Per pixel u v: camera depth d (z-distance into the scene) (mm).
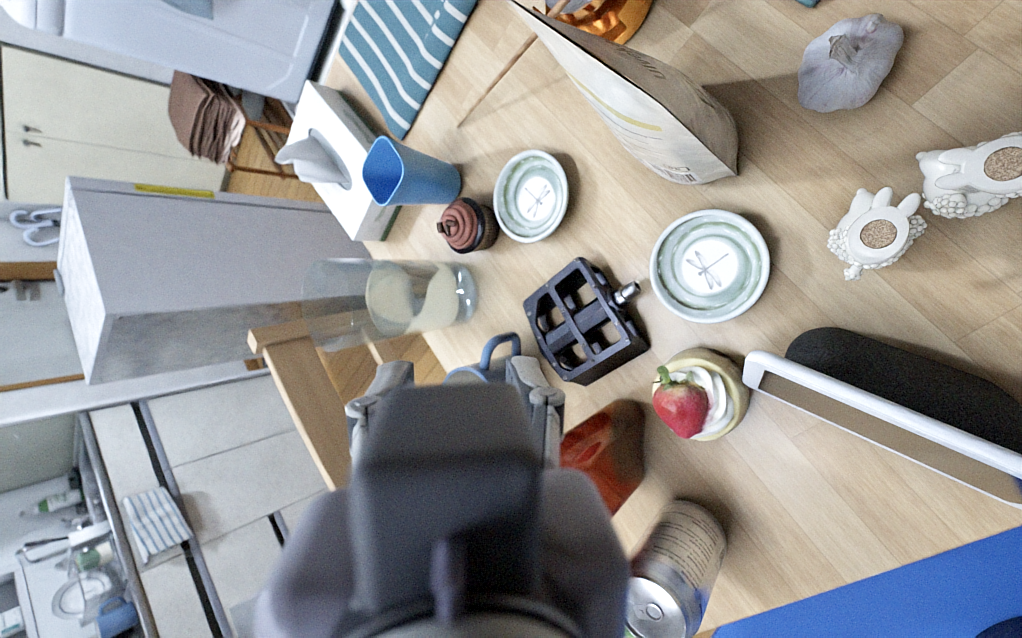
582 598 60
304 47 1657
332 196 601
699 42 356
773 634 495
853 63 261
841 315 321
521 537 51
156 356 1352
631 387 427
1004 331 272
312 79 1864
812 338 302
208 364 1571
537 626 51
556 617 54
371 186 480
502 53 470
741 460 374
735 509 382
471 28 491
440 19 494
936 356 292
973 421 229
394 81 567
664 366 340
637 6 357
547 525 67
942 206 249
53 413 1475
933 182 259
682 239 371
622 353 406
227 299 1285
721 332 372
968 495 291
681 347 394
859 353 273
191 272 1252
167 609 1350
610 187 416
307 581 56
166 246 1239
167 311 1171
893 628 427
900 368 262
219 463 1702
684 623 291
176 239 1268
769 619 496
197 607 1394
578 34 221
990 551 379
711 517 379
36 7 1172
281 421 1959
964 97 270
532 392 138
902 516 313
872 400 221
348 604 55
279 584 56
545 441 110
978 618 389
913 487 307
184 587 1407
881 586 430
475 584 52
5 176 1885
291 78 1719
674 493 413
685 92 242
